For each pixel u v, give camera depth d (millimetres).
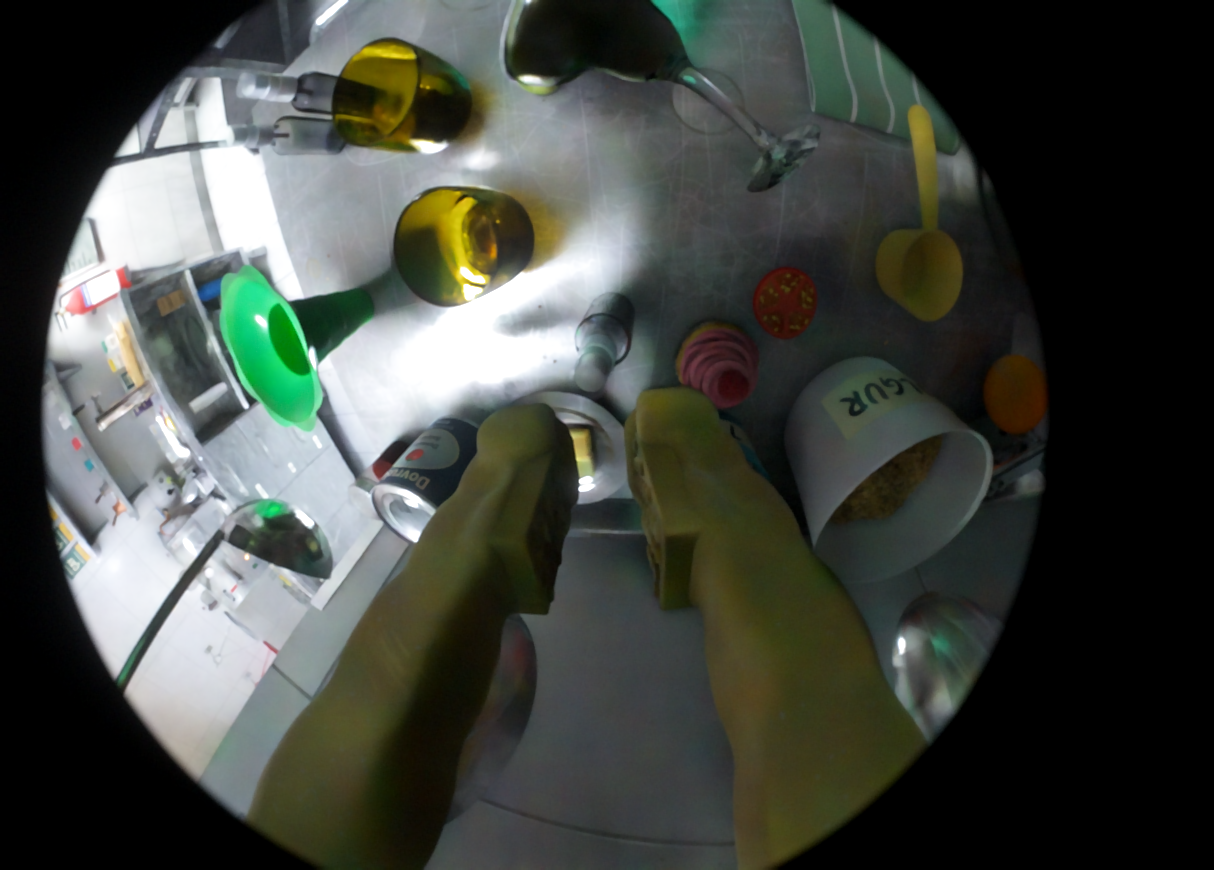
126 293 621
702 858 78
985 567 130
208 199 1191
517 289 267
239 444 1229
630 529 324
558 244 238
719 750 145
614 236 223
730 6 94
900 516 188
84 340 621
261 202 1166
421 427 394
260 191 1128
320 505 1676
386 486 277
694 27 114
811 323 208
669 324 248
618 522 336
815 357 221
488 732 62
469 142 204
